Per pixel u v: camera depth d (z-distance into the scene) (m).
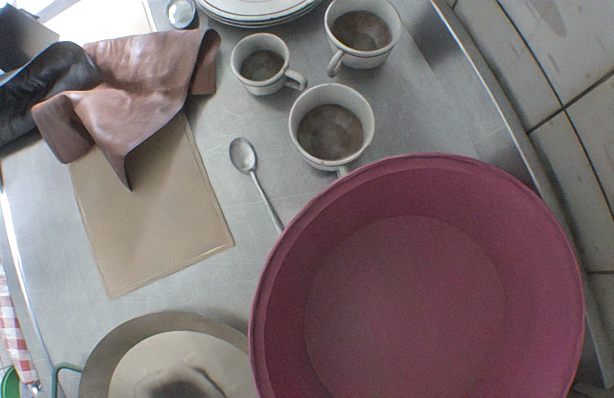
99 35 0.471
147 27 0.468
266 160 0.433
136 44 0.450
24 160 0.449
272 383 0.297
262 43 0.416
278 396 0.296
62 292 0.417
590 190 0.279
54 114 0.386
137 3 0.477
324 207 0.315
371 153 0.429
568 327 0.290
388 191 0.350
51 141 0.412
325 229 0.351
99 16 0.477
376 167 0.316
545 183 0.331
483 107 0.369
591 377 0.318
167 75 0.420
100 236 0.424
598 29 0.201
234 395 0.388
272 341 0.315
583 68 0.233
